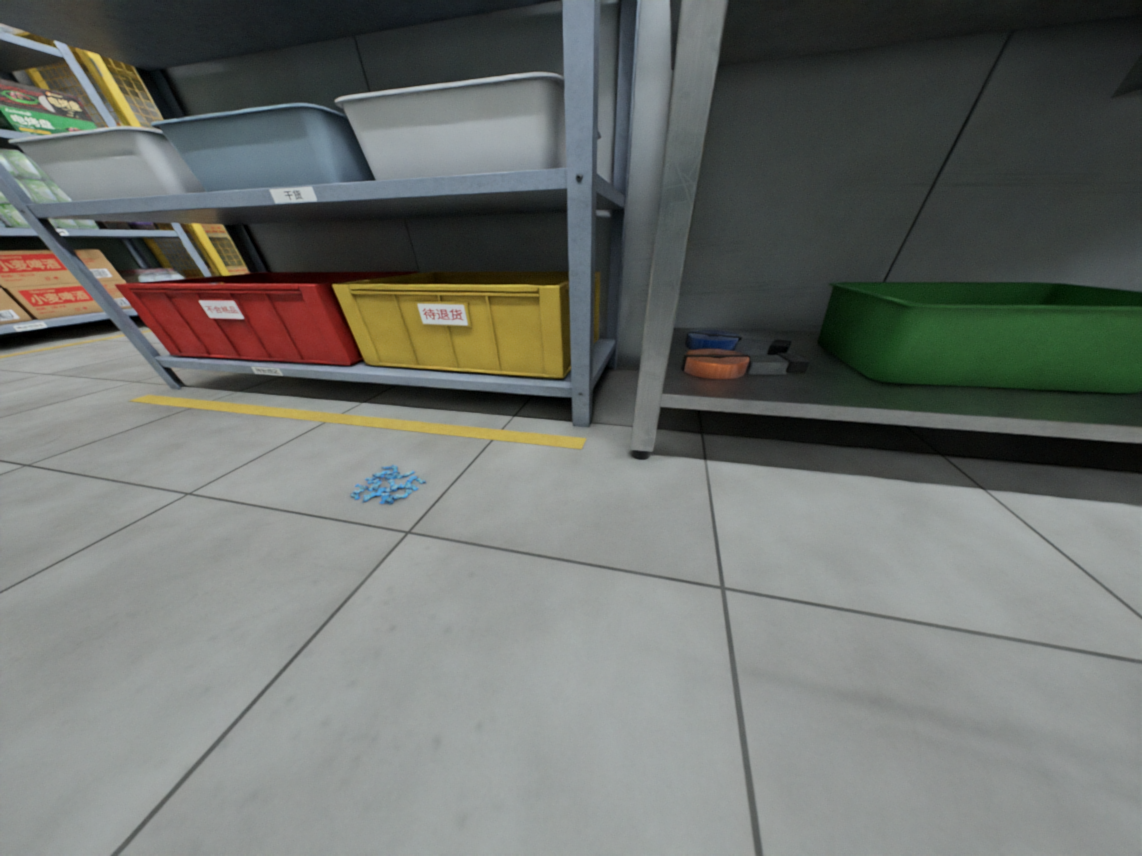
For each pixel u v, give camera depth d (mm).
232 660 350
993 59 616
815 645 352
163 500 577
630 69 711
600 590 412
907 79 650
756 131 738
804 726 294
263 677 336
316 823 250
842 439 707
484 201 641
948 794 257
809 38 593
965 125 670
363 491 587
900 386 565
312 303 772
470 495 573
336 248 1114
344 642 364
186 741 293
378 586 423
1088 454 642
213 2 658
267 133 587
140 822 252
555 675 332
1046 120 644
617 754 280
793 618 377
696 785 264
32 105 1461
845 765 272
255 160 622
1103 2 516
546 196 590
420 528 508
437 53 774
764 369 619
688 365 629
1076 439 689
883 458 644
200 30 741
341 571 444
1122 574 418
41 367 1261
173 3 658
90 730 301
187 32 747
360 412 866
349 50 805
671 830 244
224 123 591
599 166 834
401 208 731
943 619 373
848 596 399
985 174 702
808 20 543
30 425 838
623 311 1033
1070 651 342
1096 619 370
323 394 977
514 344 731
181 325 906
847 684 321
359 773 273
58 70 1739
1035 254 758
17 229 1446
